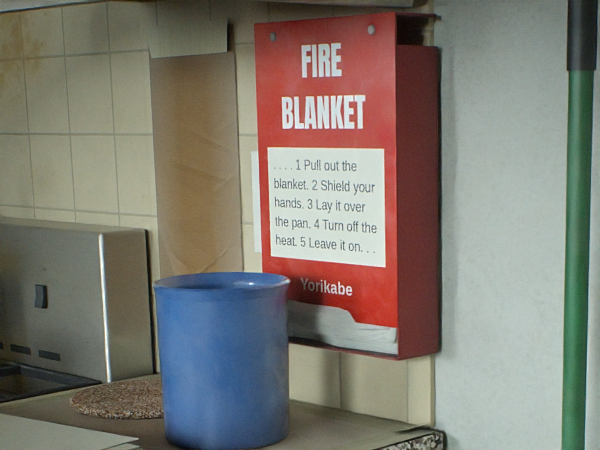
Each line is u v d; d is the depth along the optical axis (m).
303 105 1.334
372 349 1.336
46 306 1.711
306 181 1.350
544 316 1.255
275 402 1.300
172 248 1.624
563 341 1.154
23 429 1.265
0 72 1.828
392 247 1.282
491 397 1.319
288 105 1.349
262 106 1.377
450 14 1.270
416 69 1.260
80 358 1.677
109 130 1.675
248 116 1.486
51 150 1.774
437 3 1.279
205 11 1.506
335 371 1.460
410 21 1.296
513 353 1.289
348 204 1.314
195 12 1.518
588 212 1.123
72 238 1.642
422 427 1.393
